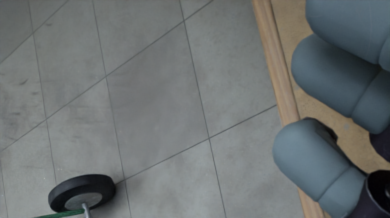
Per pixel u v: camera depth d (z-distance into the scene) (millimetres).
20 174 2197
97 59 1864
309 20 112
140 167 1708
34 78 2135
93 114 1875
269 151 1379
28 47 2168
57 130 2022
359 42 107
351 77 121
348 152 336
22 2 2204
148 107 1687
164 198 1633
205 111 1527
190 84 1567
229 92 1469
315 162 132
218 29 1498
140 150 1709
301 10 360
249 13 1427
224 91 1481
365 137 329
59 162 2011
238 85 1449
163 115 1641
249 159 1421
